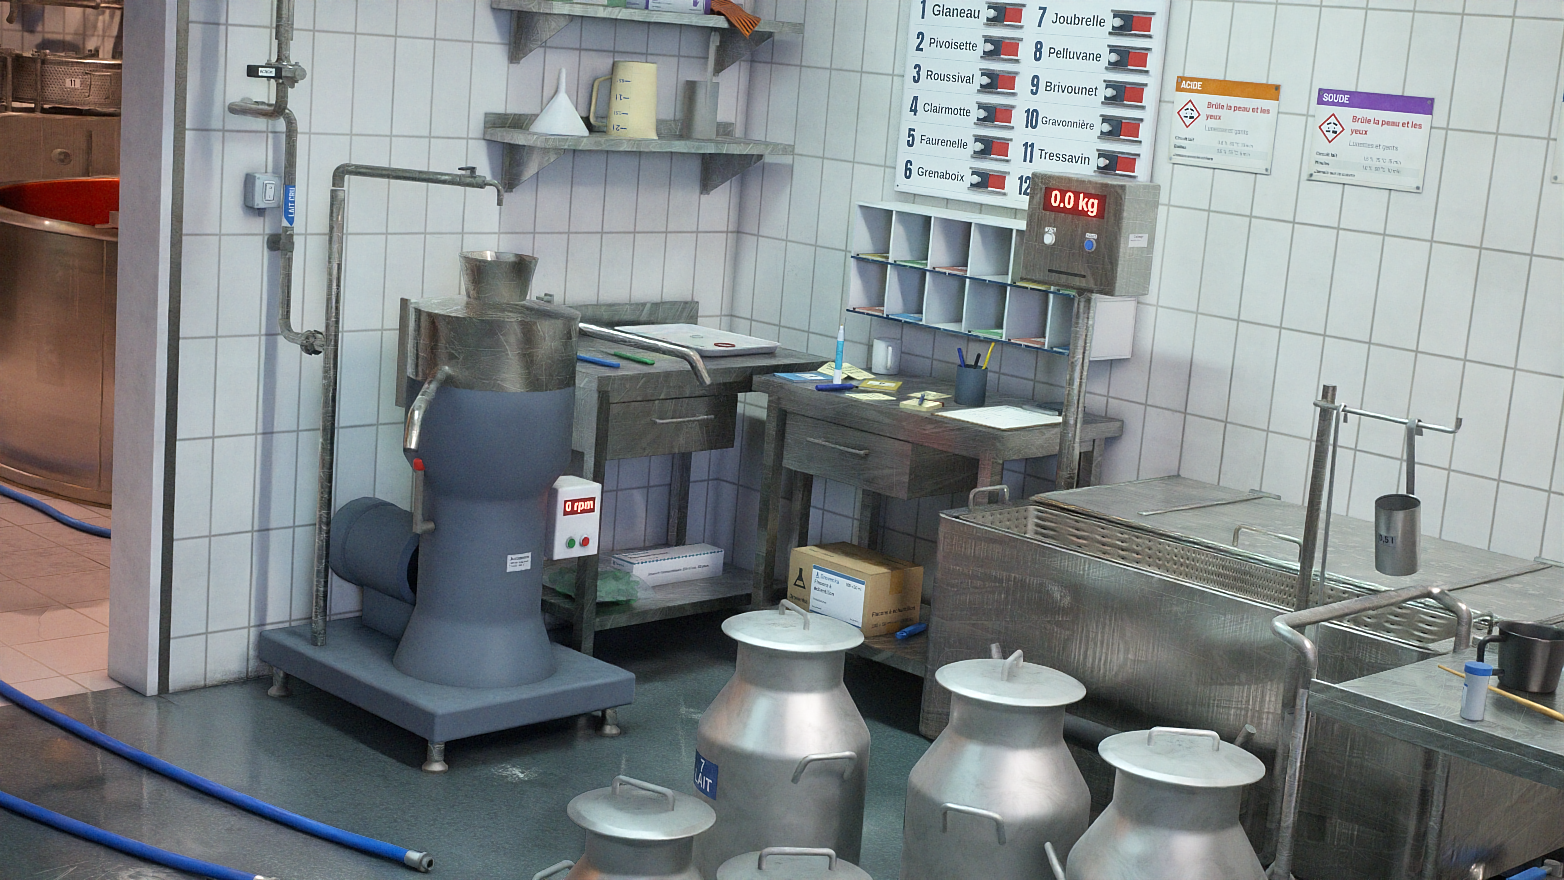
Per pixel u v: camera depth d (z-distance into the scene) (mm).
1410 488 3774
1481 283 4878
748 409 6575
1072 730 4325
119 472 5464
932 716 4771
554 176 6033
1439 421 4975
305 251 5526
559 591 5872
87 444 7336
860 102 6160
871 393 5686
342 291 5625
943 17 5892
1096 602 4431
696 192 6409
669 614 5858
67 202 8809
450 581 5216
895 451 5547
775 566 6544
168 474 5374
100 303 7231
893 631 5768
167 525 5399
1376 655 3988
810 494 6153
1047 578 4516
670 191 6338
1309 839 4118
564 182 6061
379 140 5616
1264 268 5270
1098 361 5640
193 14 5190
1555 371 4771
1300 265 5199
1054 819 3966
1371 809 4019
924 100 5962
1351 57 5063
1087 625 4451
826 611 5795
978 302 5753
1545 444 4800
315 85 5455
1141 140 5466
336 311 5283
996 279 5678
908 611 5794
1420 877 4015
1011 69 5742
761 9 6410
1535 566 4634
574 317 5186
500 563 5213
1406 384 5026
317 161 5501
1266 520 4910
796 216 6372
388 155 5644
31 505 7264
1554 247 4752
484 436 5091
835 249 6271
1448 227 4924
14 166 11015
